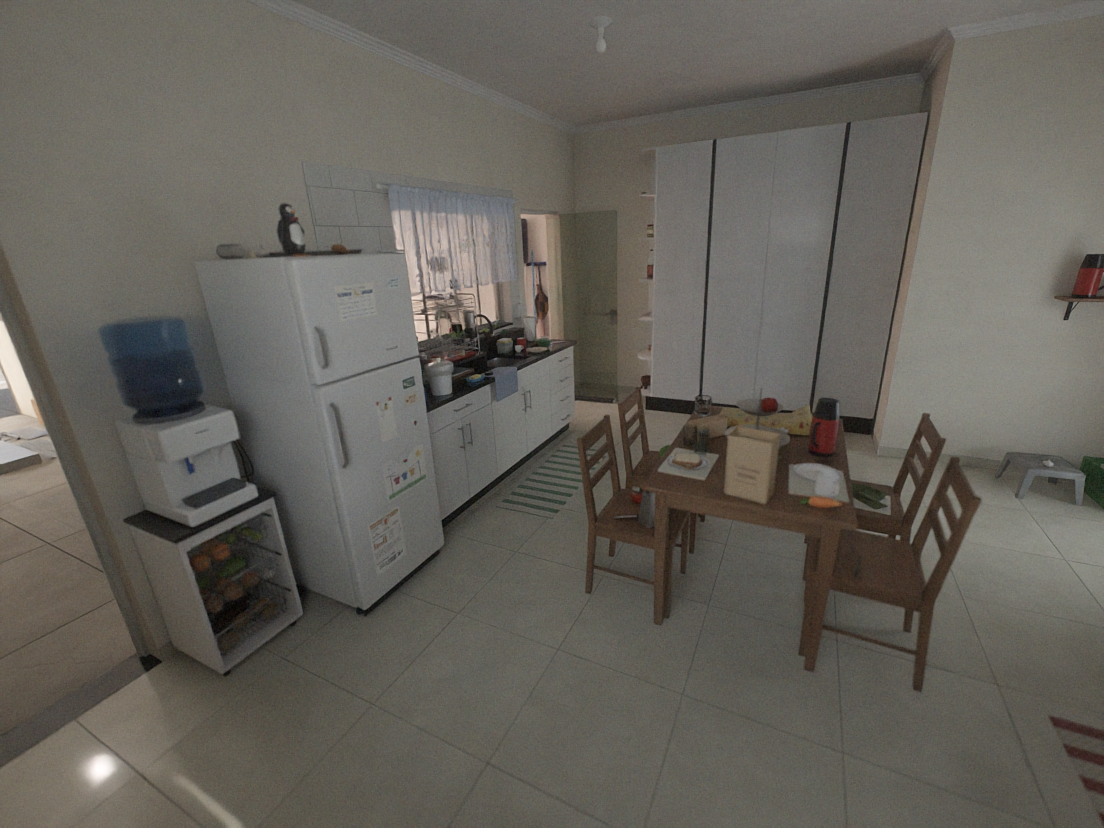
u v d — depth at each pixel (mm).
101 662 2271
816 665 2093
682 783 1662
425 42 2957
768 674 2060
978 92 3137
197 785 1722
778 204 4183
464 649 2256
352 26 2708
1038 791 1594
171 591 2081
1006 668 2041
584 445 2335
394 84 3093
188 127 2123
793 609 2411
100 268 1911
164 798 1685
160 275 2090
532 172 4678
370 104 2948
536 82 3770
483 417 3405
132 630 2252
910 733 1794
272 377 2161
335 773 1742
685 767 1712
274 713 1980
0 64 1626
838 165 3917
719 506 2016
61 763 1818
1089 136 2981
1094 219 3078
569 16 2700
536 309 5876
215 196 2247
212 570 2398
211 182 2226
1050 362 3381
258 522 2223
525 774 1711
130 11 1908
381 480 2408
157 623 2225
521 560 2877
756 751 1755
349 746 1835
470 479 3346
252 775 1747
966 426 3709
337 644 2316
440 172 3552
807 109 4365
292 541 2515
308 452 2212
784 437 2377
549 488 3704
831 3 2679
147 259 2043
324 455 2176
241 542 2265
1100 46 2855
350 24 2683
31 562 3063
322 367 2037
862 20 2912
